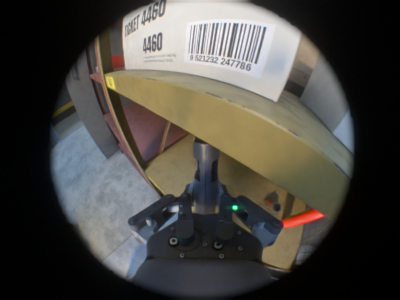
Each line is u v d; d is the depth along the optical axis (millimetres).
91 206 606
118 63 319
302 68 189
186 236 52
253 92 64
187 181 438
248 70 56
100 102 664
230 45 52
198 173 133
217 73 71
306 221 212
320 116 75
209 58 66
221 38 51
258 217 73
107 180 840
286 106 61
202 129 62
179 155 534
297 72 208
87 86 510
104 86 170
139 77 73
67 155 869
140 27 76
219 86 60
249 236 55
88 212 556
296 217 257
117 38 480
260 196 416
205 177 112
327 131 52
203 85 56
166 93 64
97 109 701
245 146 50
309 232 453
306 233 480
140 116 761
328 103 61
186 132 675
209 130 59
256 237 54
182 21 54
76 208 518
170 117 76
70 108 1585
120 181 872
